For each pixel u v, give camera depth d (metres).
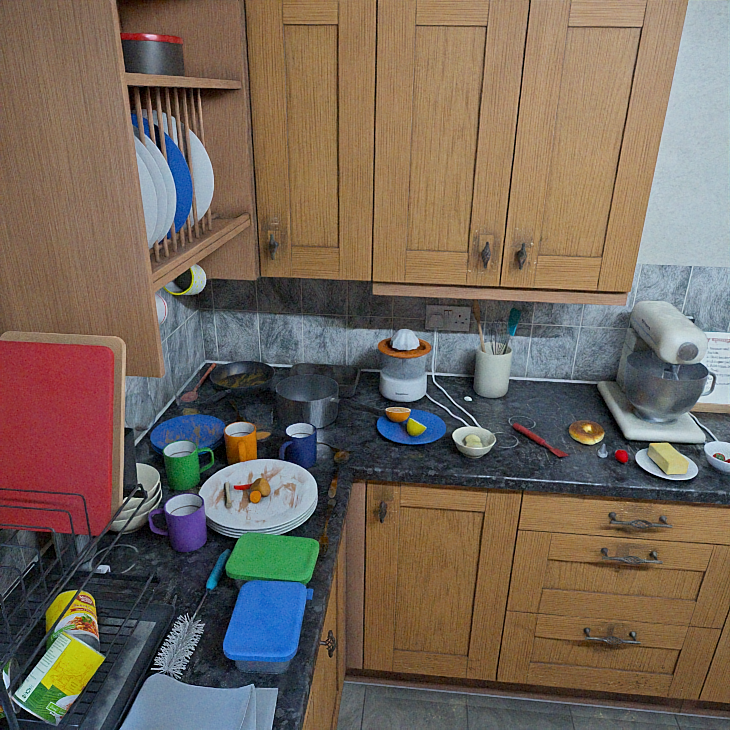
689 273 1.901
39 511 0.968
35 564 1.141
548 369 2.075
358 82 1.498
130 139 0.945
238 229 1.527
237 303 2.086
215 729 0.914
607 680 1.836
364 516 1.676
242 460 1.517
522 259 1.595
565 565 1.686
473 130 1.523
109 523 0.940
